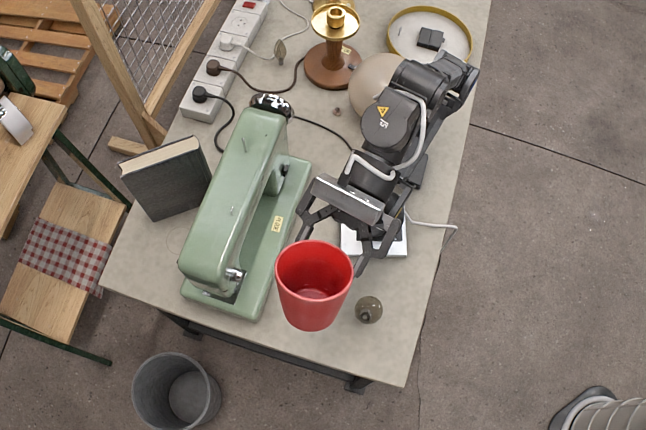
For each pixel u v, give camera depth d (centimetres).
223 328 106.6
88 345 178.9
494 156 207.5
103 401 171.6
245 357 178.4
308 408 172.0
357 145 122.3
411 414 171.0
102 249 161.3
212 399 150.7
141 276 110.6
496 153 208.0
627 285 187.0
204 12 197.4
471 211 198.5
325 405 172.4
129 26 233.8
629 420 128.2
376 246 111.5
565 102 218.4
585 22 238.0
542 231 195.5
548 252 192.3
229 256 85.0
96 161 206.5
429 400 172.7
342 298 67.9
